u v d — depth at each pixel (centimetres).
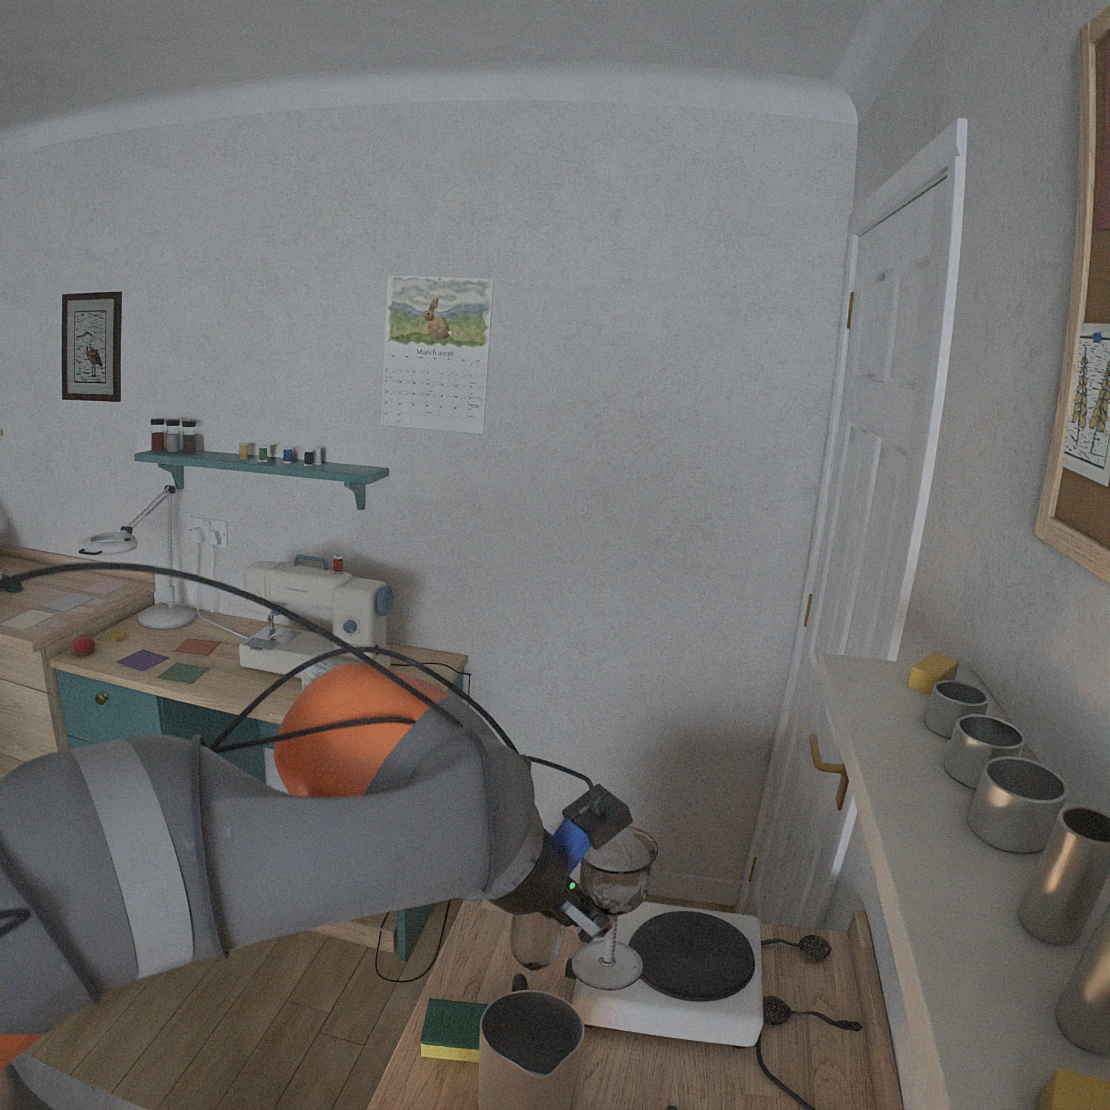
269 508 236.0
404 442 222.2
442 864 43.7
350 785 46.4
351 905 41.3
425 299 210.2
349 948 208.5
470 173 199.4
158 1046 162.1
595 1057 82.8
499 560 225.5
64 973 31.2
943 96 103.0
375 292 212.8
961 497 92.7
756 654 217.6
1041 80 66.2
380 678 50.9
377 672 51.6
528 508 220.0
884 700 72.3
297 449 229.3
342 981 195.5
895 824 52.0
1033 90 68.6
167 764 39.0
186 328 226.7
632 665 225.6
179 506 242.7
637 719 229.6
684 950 92.4
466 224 203.3
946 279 99.2
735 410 202.3
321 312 217.2
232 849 37.9
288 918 39.8
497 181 198.7
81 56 160.4
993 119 82.0
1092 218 55.7
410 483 224.9
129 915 33.8
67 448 246.9
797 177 183.7
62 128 216.3
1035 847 47.5
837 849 123.8
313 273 214.7
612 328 203.1
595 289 201.4
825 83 170.2
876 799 55.2
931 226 112.6
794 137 181.0
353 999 189.6
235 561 243.3
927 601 102.3
